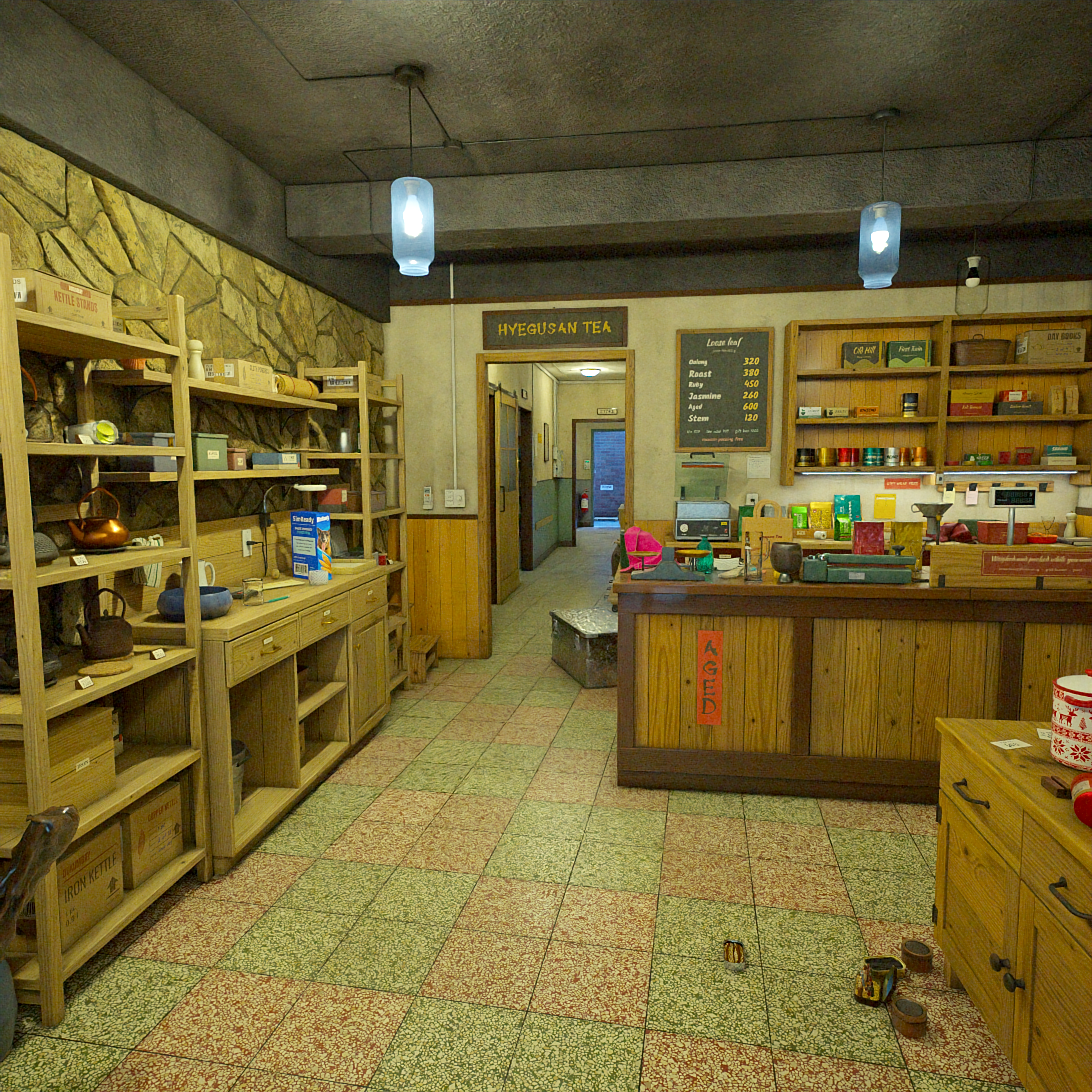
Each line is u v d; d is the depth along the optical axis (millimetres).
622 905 2446
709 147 3356
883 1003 2012
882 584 3112
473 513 5396
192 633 2513
